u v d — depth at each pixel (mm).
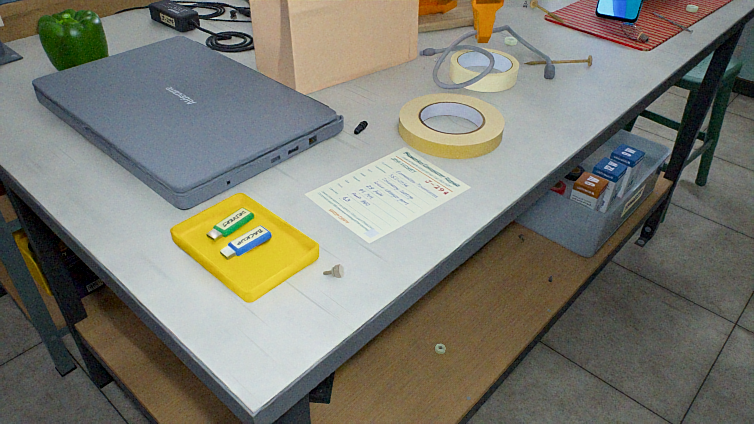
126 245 547
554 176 673
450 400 1038
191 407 1013
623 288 1572
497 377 1084
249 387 429
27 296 1153
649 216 1557
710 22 1062
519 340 1149
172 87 735
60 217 577
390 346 1129
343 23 782
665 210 1774
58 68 799
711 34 1015
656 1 1134
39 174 633
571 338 1431
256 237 543
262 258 534
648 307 1520
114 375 1089
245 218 566
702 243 1729
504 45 951
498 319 1191
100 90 723
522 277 1289
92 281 1304
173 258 535
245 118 678
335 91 806
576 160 709
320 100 784
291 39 743
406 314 1195
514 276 1291
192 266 527
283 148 650
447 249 555
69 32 767
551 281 1279
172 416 999
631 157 1469
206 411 1008
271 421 433
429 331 1161
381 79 840
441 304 1219
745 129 2277
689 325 1475
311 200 610
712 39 997
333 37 782
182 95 719
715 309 1521
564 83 846
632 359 1386
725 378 1351
